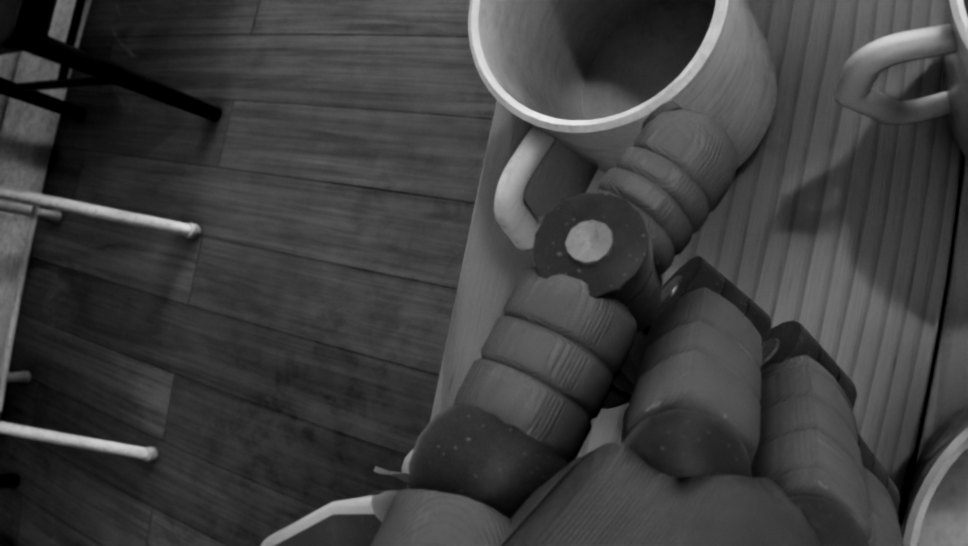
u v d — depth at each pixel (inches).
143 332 59.83
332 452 50.51
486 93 49.25
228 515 53.66
